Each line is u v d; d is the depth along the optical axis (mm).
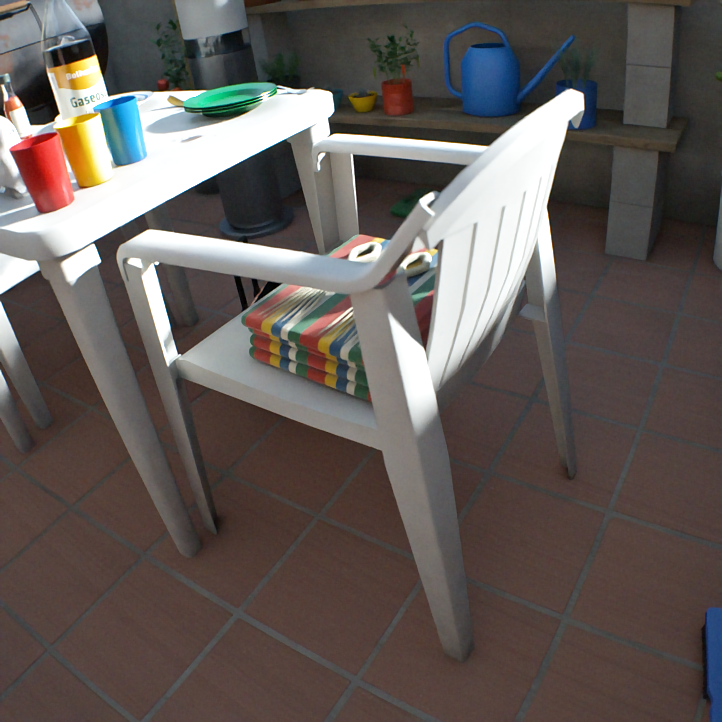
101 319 913
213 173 997
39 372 1830
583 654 943
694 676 872
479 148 969
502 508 1217
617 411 1395
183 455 1120
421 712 905
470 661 964
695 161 2001
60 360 1871
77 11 2233
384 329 676
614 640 954
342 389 895
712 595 983
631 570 1056
